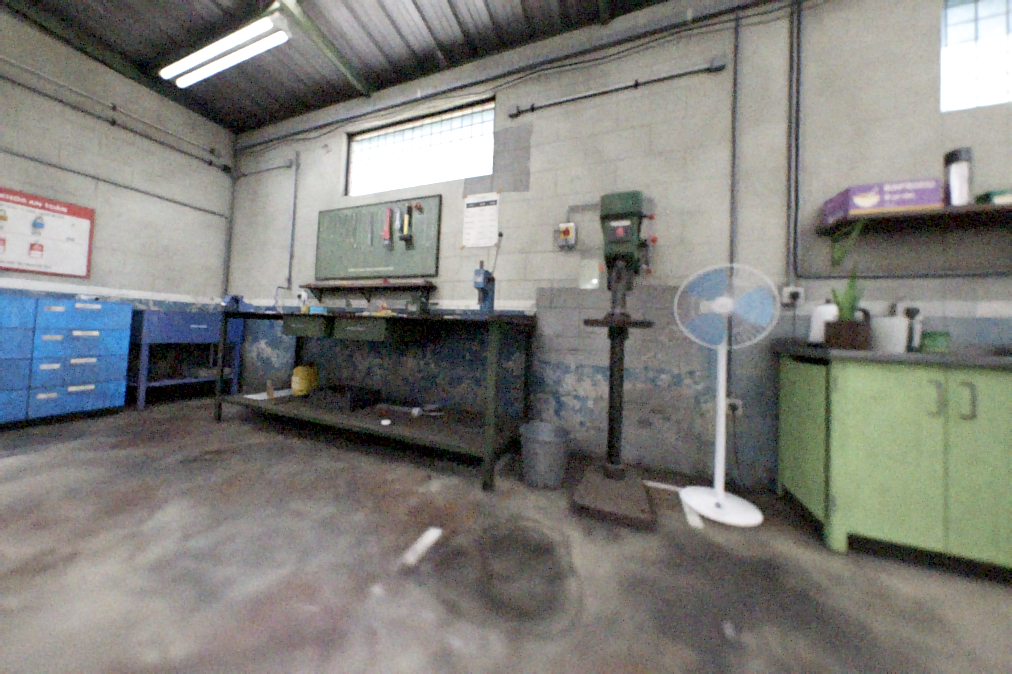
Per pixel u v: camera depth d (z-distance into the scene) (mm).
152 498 1391
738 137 1828
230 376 3270
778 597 998
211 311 3476
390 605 910
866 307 1591
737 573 1094
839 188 1651
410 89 2742
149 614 851
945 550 1129
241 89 3210
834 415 1251
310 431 2334
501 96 2410
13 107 2324
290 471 1697
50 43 2464
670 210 1942
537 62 2273
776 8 1743
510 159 2358
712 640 846
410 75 2848
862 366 1229
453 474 1745
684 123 1936
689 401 1858
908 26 1581
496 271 2359
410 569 1048
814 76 1711
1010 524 1073
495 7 2249
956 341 1471
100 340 2417
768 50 1793
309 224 3138
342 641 801
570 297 2145
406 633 829
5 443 1896
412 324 2093
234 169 3640
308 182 3172
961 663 813
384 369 2707
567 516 1391
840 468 1238
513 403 2262
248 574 999
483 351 2368
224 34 2534
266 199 3407
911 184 1394
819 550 1235
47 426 2205
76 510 1284
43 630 796
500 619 881
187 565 1024
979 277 1453
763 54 1801
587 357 2086
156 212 3047
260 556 1077
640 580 1043
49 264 2481
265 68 2906
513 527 1296
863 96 1632
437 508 1409
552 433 1863
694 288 1580
